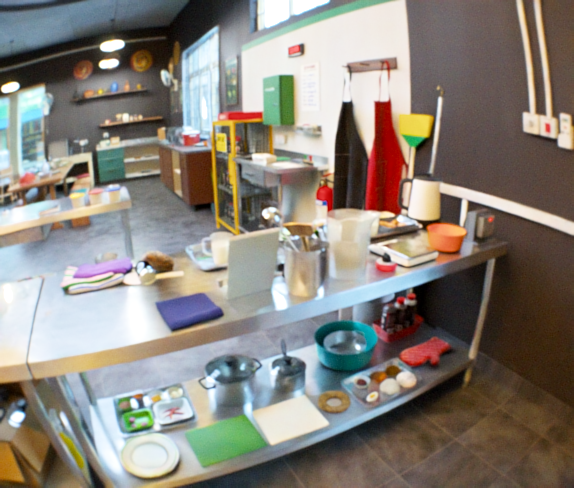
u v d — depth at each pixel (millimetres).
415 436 1536
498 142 1637
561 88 1200
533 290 1589
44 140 7348
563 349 1421
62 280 1236
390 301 2187
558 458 1158
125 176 8172
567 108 1207
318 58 2848
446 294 2145
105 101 7837
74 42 6869
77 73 7162
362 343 1846
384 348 1888
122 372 1987
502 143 1616
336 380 1667
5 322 918
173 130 6249
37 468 871
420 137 2053
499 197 1704
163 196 6471
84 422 1425
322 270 1123
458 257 1394
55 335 892
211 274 1292
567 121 1209
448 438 1491
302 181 3226
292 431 1368
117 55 7535
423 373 1673
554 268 1460
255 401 1542
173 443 1254
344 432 1603
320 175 3051
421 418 1645
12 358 755
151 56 7969
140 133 8503
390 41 2116
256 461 1248
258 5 3769
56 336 888
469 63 1653
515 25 1293
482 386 1803
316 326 2493
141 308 1062
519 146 1528
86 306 1060
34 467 861
